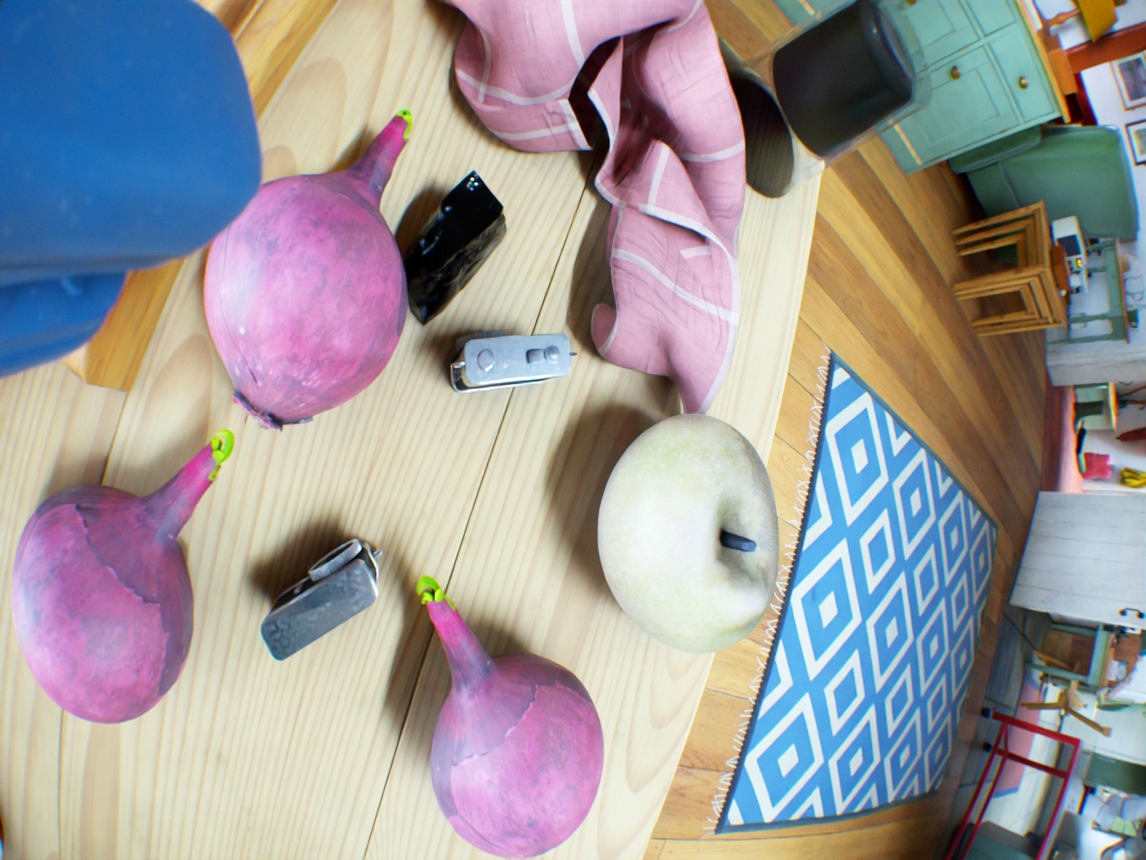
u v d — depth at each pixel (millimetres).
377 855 189
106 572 105
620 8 170
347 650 189
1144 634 1619
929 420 1715
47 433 136
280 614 148
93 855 129
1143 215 1880
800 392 1357
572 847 228
